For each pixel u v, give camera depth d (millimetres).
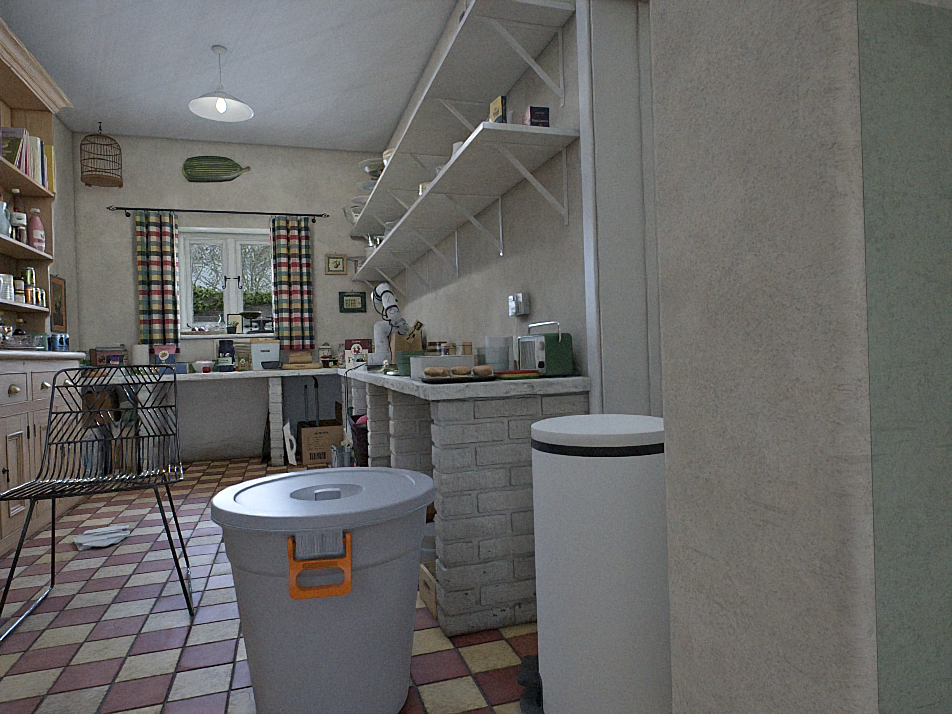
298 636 1279
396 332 4155
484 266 2986
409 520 1375
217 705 1507
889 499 457
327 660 1290
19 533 2946
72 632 1946
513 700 1488
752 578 552
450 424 1834
